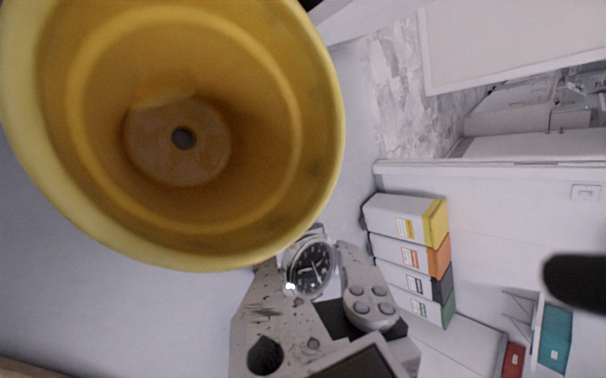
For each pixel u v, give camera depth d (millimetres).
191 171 144
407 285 1865
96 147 76
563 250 1265
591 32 1573
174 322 154
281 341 77
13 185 104
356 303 89
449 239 1652
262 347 81
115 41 74
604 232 1115
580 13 1568
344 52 1555
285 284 132
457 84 2220
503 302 1662
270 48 103
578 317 1369
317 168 113
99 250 125
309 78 106
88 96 73
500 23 1847
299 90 114
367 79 1754
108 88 87
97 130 82
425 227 1474
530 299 1515
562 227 1220
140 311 140
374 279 105
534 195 1239
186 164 141
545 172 1152
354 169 1741
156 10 78
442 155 2971
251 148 146
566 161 1121
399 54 2038
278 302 95
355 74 1652
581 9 1558
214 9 87
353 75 1638
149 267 142
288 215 104
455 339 1823
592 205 1100
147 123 127
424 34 2217
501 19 1833
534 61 1816
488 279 1659
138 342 141
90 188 61
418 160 1668
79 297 122
